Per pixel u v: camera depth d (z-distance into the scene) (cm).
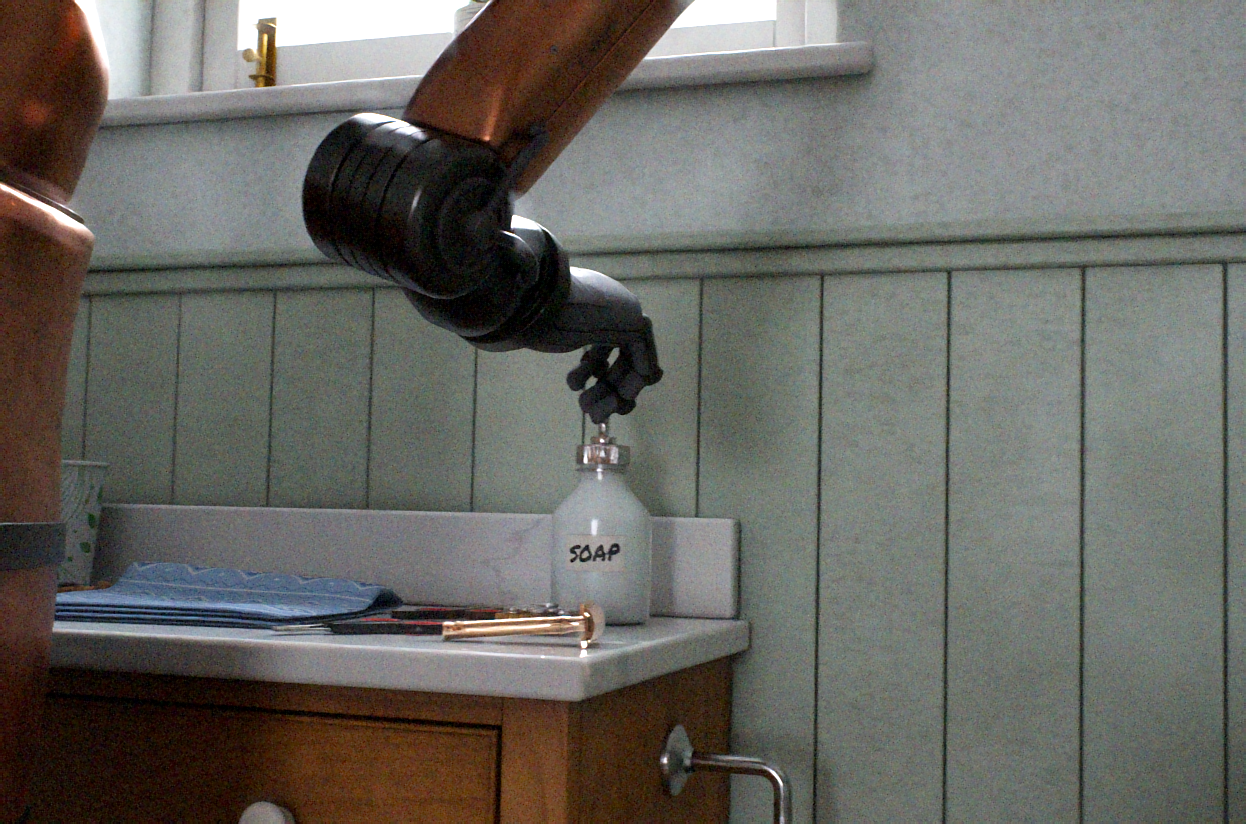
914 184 119.2
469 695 88.1
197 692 93.9
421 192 63.5
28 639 70.1
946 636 115.7
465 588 124.5
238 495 135.2
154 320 139.2
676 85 124.9
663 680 102.8
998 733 113.2
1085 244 112.8
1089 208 114.8
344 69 148.7
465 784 88.0
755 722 119.0
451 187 64.5
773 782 101.5
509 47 67.8
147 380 139.1
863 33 121.3
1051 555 112.8
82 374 141.4
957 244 115.9
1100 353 112.6
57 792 96.9
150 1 153.8
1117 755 110.4
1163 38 113.9
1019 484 113.9
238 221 138.6
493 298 70.1
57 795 96.9
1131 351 111.9
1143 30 114.4
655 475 123.0
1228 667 108.5
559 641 94.6
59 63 70.2
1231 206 111.6
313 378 133.6
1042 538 113.1
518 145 68.1
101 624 99.4
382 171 64.6
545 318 73.3
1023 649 113.0
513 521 123.6
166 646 92.5
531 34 68.2
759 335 120.9
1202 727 108.7
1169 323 111.2
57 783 97.0
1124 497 111.4
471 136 67.1
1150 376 111.4
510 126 67.3
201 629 97.3
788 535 119.1
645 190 126.3
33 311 69.6
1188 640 109.4
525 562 123.0
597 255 125.2
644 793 99.0
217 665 91.3
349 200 65.3
